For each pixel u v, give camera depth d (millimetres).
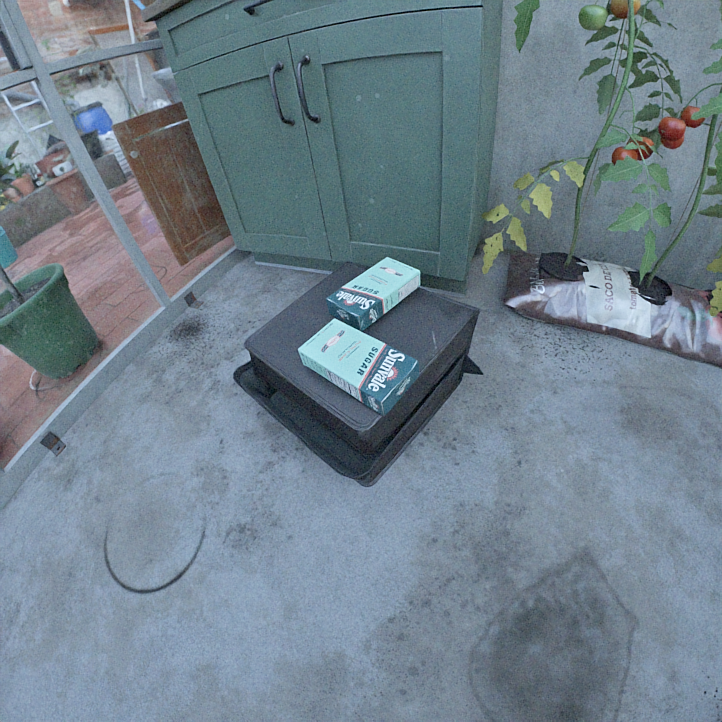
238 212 970
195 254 1260
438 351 525
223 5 509
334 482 602
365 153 676
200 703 361
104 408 803
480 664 371
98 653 405
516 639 385
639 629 350
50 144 2635
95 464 680
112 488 633
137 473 655
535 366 723
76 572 505
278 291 1060
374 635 420
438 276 910
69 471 672
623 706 287
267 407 620
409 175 675
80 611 453
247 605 465
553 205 894
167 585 489
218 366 855
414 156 637
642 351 705
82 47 2775
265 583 488
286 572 498
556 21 545
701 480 473
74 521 581
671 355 681
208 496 606
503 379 712
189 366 871
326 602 461
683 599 357
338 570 494
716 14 362
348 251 903
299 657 407
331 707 355
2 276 706
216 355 887
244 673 393
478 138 564
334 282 704
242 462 652
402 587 464
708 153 458
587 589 410
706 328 623
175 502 602
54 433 727
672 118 450
